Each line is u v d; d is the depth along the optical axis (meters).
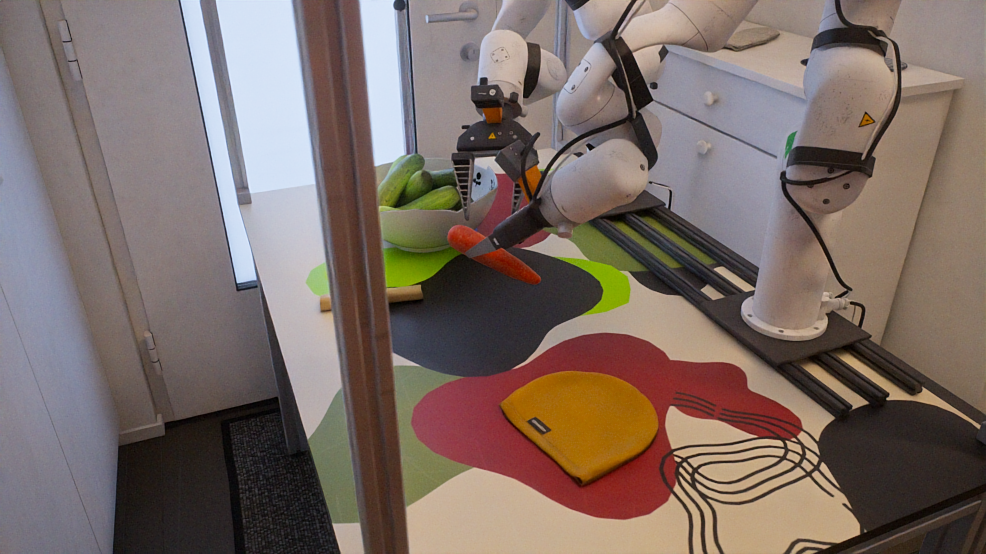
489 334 1.173
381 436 0.504
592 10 1.418
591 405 1.012
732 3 0.848
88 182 1.730
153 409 2.045
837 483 0.888
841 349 1.130
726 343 1.147
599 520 0.840
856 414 0.998
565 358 1.115
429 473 0.907
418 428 0.979
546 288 1.298
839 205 0.943
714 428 0.975
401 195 1.468
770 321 1.121
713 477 0.898
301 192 1.685
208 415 2.143
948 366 1.774
